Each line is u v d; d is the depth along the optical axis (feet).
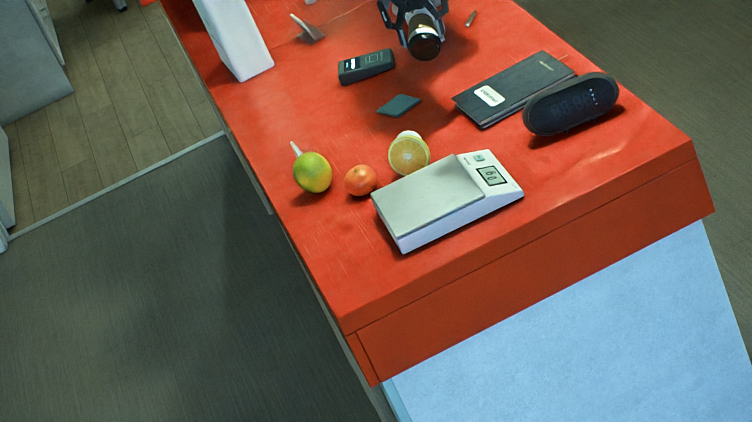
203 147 18.972
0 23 21.666
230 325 15.188
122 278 16.894
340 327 8.824
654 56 16.484
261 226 16.669
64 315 16.691
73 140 20.780
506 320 9.175
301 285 15.308
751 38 16.004
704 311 9.538
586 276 9.126
